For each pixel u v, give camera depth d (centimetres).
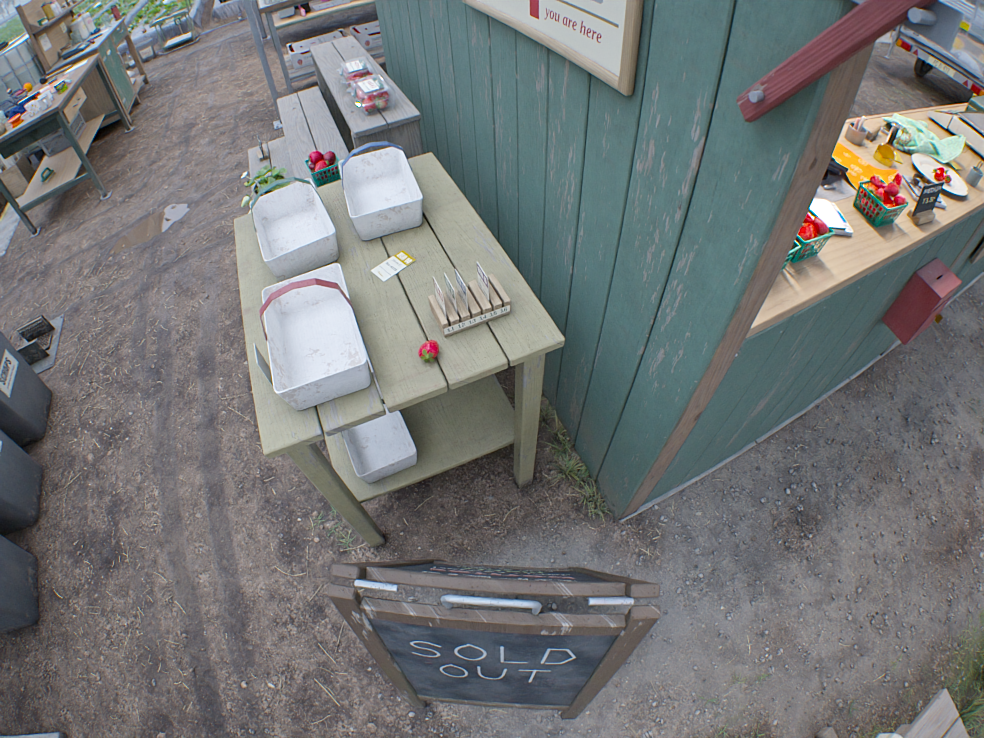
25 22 261.1
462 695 99.6
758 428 138.9
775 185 49.3
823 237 77.6
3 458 140.9
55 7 296.2
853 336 115.7
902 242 85.3
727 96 50.3
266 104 348.9
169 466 166.1
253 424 174.9
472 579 65.7
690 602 127.5
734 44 45.3
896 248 84.1
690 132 59.3
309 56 313.7
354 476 132.9
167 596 136.2
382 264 108.5
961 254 123.1
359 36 316.4
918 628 106.8
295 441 84.1
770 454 152.5
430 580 66.0
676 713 108.6
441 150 180.0
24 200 269.1
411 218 112.4
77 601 133.1
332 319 99.8
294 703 117.2
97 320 217.7
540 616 61.9
